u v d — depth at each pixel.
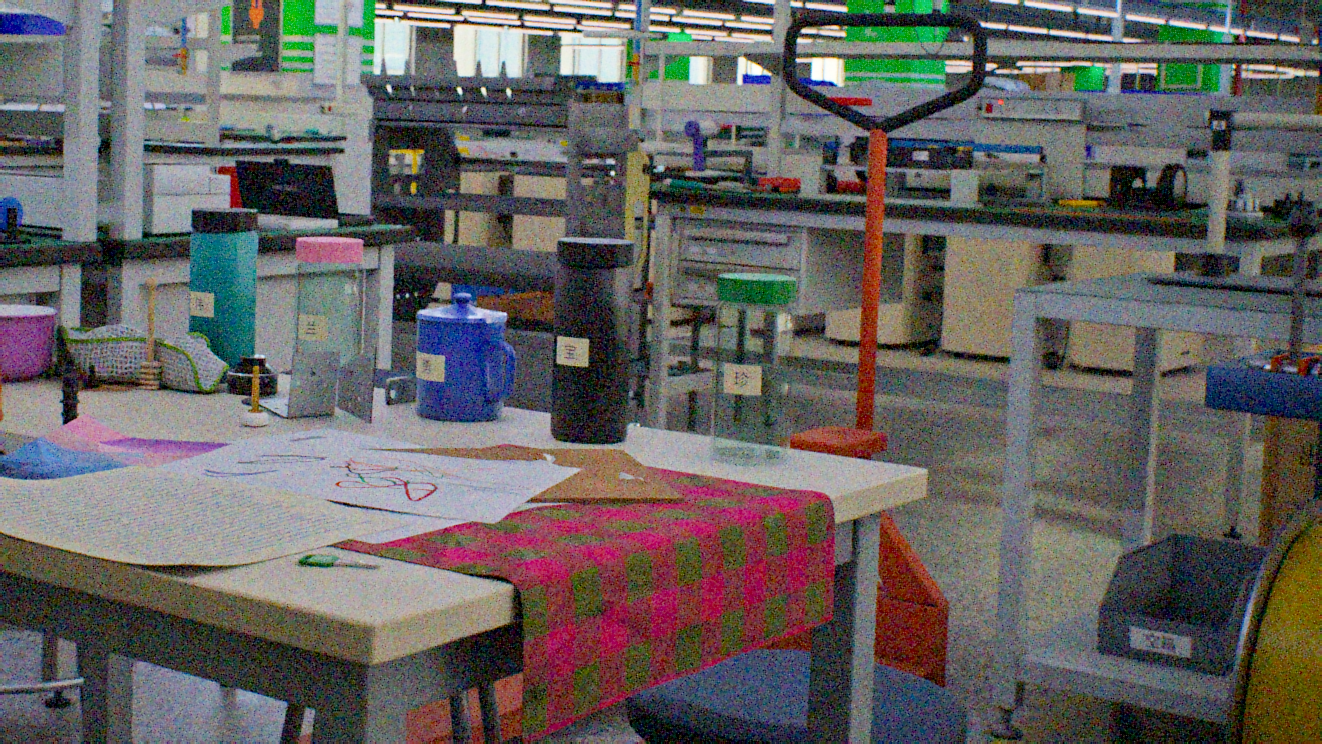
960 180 5.454
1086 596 4.393
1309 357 2.367
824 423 6.685
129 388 2.001
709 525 1.428
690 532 1.405
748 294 1.665
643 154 5.827
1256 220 4.998
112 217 3.405
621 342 1.762
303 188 3.929
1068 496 5.537
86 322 3.557
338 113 11.213
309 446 1.675
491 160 6.109
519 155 18.273
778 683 2.072
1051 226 5.304
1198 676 3.278
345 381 1.860
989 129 6.098
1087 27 28.904
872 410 3.768
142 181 3.411
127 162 3.381
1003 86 20.764
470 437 1.777
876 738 1.923
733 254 5.921
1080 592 4.428
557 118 5.484
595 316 1.750
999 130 6.079
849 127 6.393
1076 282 3.496
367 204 13.222
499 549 1.336
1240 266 5.004
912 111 3.678
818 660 1.697
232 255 2.044
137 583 1.260
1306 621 2.212
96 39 3.308
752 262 5.884
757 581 1.466
